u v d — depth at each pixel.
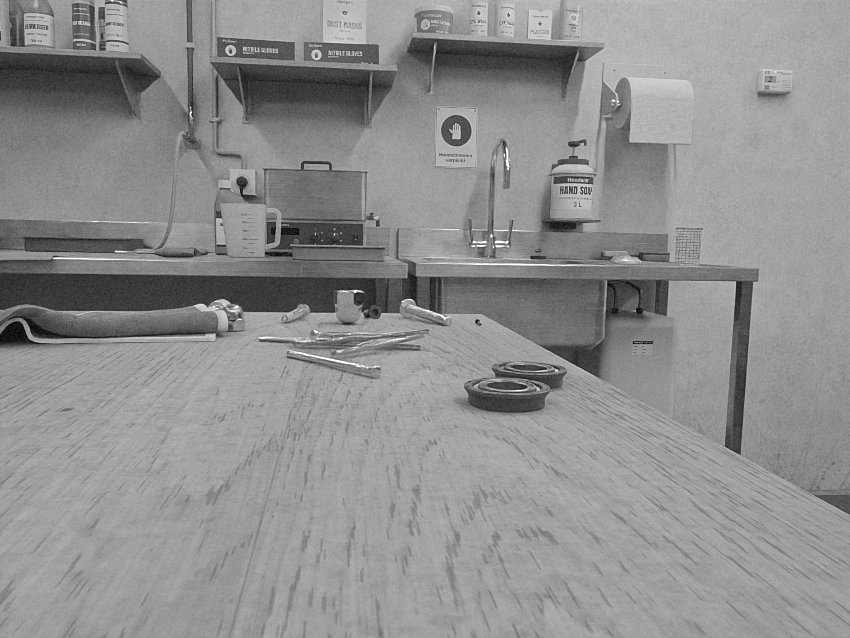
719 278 2.037
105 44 2.253
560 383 0.320
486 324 0.550
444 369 0.357
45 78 2.322
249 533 0.156
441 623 0.121
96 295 2.418
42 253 1.960
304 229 2.199
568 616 0.125
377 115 2.458
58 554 0.144
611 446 0.229
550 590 0.134
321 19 2.271
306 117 2.432
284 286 2.488
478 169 2.520
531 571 0.141
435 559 0.146
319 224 2.202
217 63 2.163
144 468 0.198
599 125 2.553
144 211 2.405
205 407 0.269
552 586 0.135
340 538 0.155
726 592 0.134
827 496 2.745
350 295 0.522
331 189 2.195
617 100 2.409
